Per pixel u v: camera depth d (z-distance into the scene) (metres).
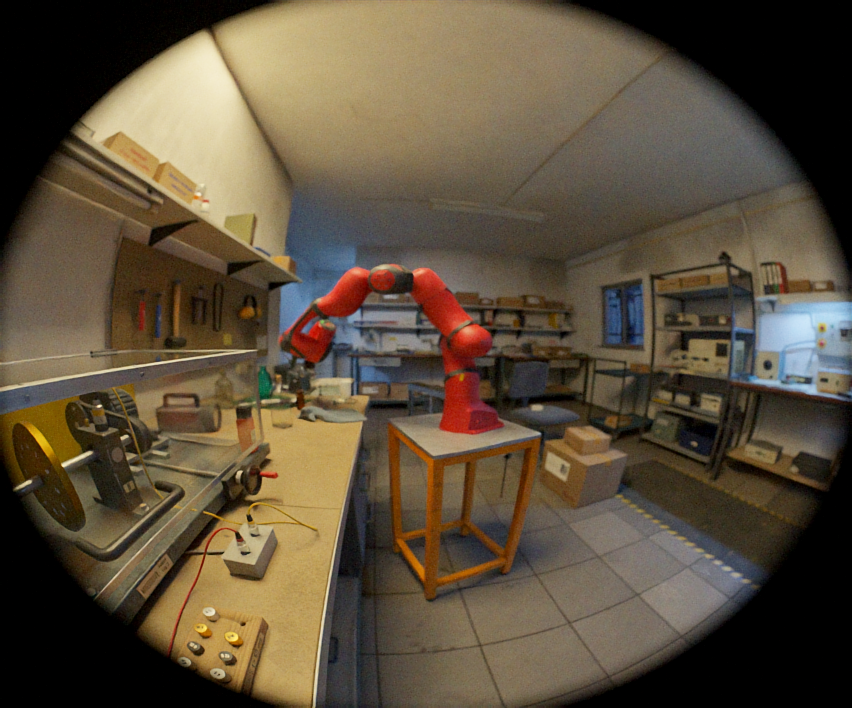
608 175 1.700
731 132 0.627
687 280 1.826
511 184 2.141
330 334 1.024
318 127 1.317
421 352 3.648
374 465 2.175
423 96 1.076
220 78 0.586
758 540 0.552
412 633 0.609
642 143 1.157
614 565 0.854
